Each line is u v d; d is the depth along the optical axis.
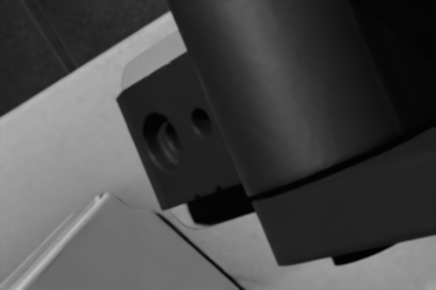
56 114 0.335
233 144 0.060
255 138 0.058
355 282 0.333
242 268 0.338
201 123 0.094
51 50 1.054
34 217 0.344
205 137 0.092
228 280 0.331
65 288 0.248
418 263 0.329
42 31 1.051
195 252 0.329
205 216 0.109
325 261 0.333
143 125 0.100
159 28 0.323
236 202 0.104
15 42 1.058
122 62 0.327
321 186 0.054
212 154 0.092
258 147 0.058
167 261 0.307
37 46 1.055
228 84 0.059
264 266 0.336
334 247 0.055
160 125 0.101
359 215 0.053
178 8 0.060
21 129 0.338
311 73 0.057
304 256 0.058
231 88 0.059
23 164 0.340
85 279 0.259
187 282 0.305
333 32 0.057
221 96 0.059
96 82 0.330
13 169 0.341
